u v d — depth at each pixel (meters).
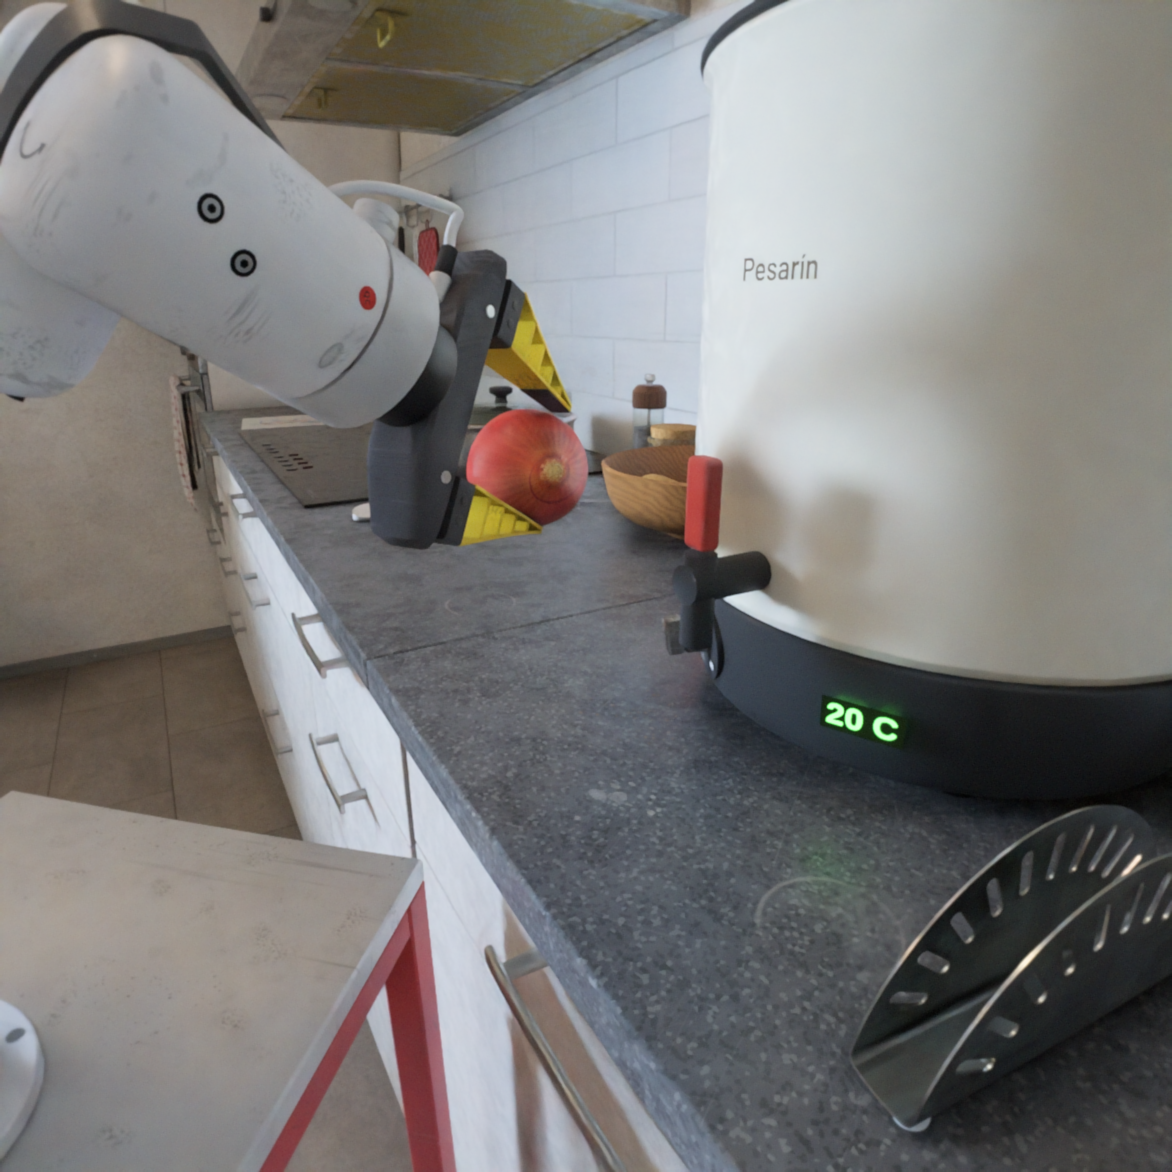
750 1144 0.233
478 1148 0.655
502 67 1.245
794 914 0.329
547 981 0.413
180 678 2.518
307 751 1.207
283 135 1.936
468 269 0.347
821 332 0.351
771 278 0.368
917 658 0.363
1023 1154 0.226
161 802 1.869
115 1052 0.334
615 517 0.970
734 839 0.377
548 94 1.353
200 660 2.651
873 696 0.385
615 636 0.615
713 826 0.387
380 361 0.276
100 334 0.275
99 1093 0.314
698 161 1.043
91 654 2.613
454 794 0.421
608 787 0.419
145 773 1.988
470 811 0.401
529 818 0.393
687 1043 0.268
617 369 1.313
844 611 0.377
